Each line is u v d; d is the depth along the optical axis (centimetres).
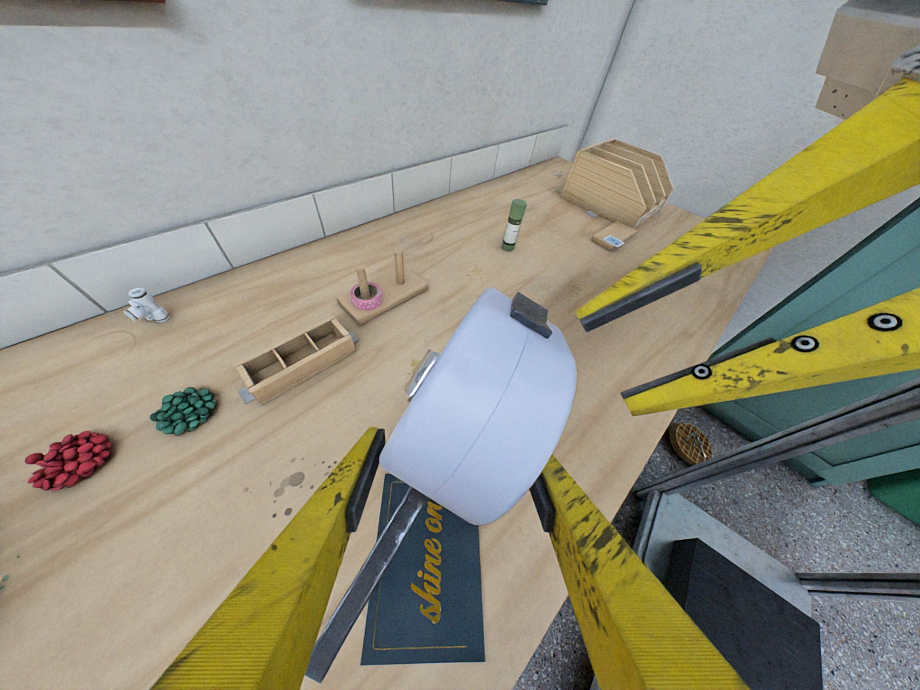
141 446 28.1
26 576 21.8
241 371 30.6
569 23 60.6
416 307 42.9
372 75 42.1
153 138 31.6
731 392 6.3
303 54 35.7
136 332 36.0
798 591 87.4
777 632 73.4
